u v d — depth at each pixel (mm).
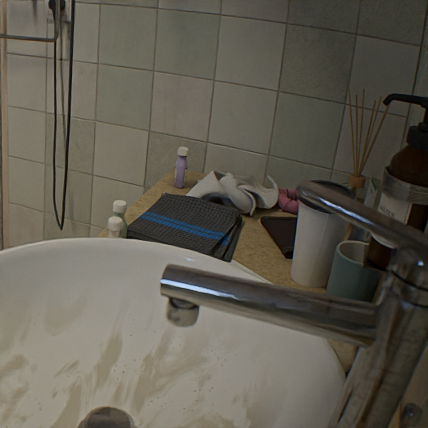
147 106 1326
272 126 1167
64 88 1439
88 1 1307
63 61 1410
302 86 1094
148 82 1301
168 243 867
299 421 434
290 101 1121
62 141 1505
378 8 942
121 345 610
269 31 1092
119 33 1295
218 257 837
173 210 974
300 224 750
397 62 958
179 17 1196
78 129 1462
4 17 1473
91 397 554
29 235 1696
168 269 400
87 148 1468
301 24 1047
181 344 592
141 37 1267
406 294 289
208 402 528
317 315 336
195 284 385
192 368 569
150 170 1385
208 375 555
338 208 319
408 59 942
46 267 626
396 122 1000
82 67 1386
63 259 628
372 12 952
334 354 431
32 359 593
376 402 320
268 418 474
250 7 1096
